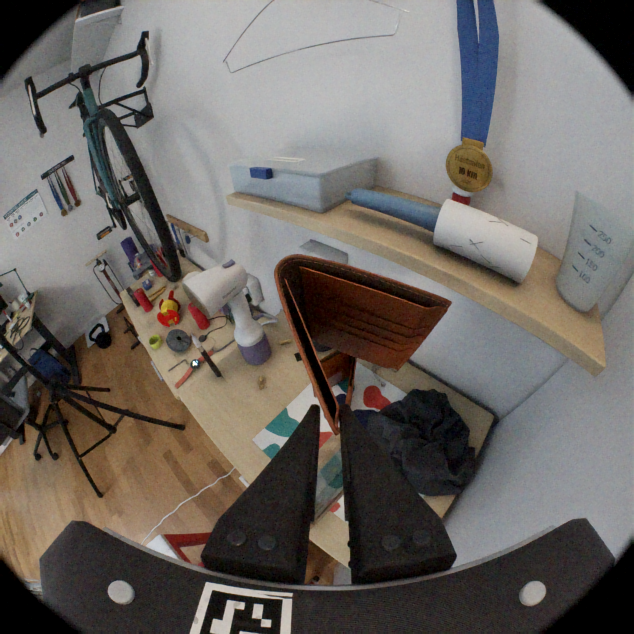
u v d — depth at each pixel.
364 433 0.093
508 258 0.179
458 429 0.436
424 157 0.295
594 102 0.069
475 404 0.483
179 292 1.224
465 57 0.131
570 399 0.209
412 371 0.564
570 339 0.146
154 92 0.599
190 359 0.928
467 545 0.215
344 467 0.078
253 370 0.605
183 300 1.176
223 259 1.068
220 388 0.575
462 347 0.456
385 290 0.137
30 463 0.950
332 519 0.367
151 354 0.957
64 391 0.796
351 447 0.083
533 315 0.170
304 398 0.544
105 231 0.930
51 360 1.357
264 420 0.516
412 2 0.120
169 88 0.535
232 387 0.576
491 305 0.198
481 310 0.379
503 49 0.109
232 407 0.540
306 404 0.534
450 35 0.137
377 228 0.275
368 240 0.262
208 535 0.541
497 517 0.207
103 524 0.816
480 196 0.273
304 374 0.587
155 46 0.408
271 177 0.318
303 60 0.283
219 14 0.251
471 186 0.236
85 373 1.595
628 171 0.082
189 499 1.011
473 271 0.214
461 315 0.417
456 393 0.510
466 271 0.214
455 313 0.425
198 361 0.893
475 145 0.200
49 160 0.989
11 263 1.057
